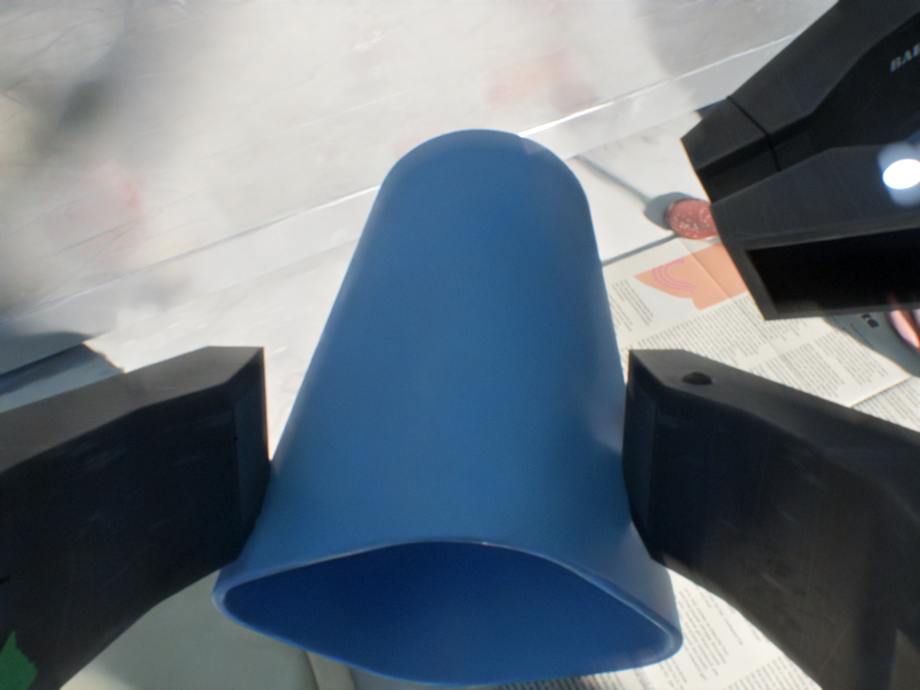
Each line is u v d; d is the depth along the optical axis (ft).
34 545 0.237
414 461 0.326
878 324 1.576
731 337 1.554
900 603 0.208
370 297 0.436
